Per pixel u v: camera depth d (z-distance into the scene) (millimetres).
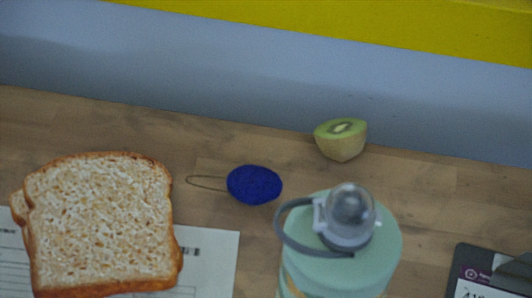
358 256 826
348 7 1075
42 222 974
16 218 997
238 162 1076
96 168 1018
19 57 1245
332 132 1062
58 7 1170
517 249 1035
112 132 1088
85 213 985
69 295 937
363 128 1062
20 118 1091
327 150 1057
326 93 1215
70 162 1021
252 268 998
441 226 1045
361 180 1074
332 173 1076
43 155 1063
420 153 1102
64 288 932
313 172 1075
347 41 1145
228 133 1099
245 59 1191
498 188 1080
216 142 1091
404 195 1066
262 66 1196
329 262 821
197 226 1023
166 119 1105
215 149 1085
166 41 1187
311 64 1181
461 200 1067
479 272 1009
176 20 1159
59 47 1221
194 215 1031
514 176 1092
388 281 852
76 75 1255
